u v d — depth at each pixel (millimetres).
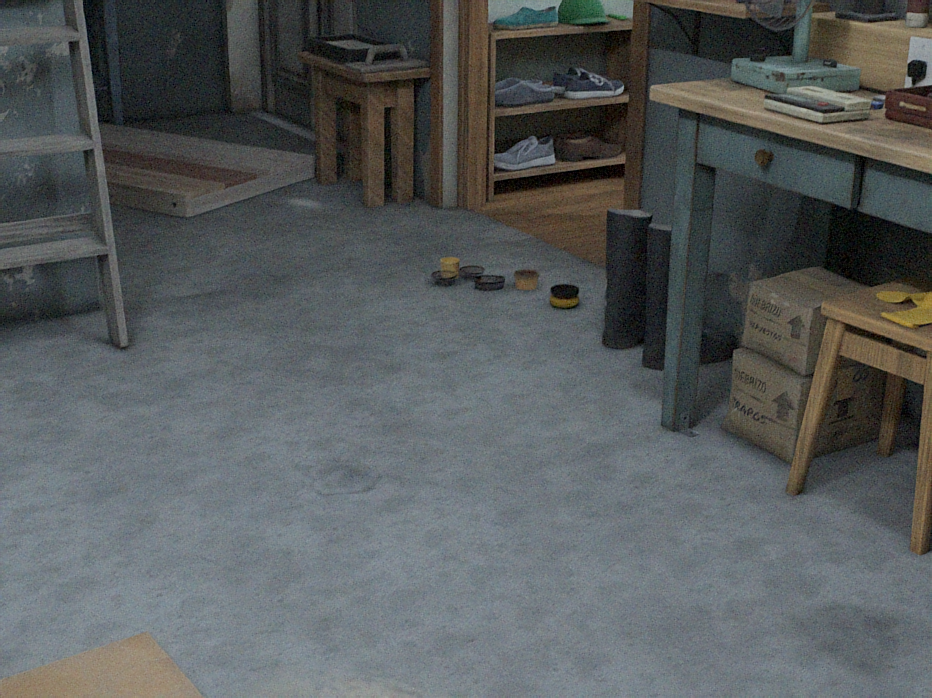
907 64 2741
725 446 3011
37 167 3609
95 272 3787
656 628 2314
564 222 4749
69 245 3439
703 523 2671
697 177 2863
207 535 2606
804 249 3366
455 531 2631
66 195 3674
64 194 3671
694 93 2789
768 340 2956
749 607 2379
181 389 3290
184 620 2322
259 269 4203
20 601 2373
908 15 2829
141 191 4844
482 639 2278
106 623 2310
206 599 2387
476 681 2164
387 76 4702
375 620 2330
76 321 3740
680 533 2632
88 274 3778
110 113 5897
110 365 3433
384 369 3426
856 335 2624
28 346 3555
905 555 2557
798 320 2863
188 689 2124
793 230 3387
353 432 3063
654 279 3358
